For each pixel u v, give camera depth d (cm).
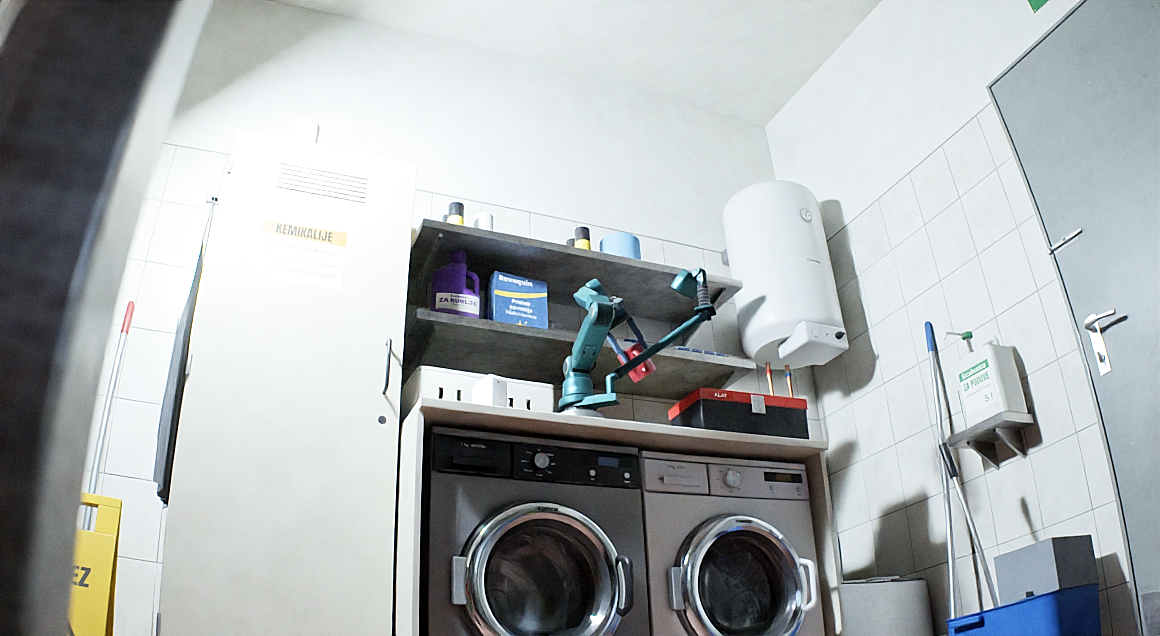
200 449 196.8
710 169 389.0
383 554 204.8
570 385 239.3
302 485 204.2
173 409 213.2
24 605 10.5
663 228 358.8
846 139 356.4
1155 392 197.7
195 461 194.9
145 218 263.8
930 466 280.8
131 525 218.9
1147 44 208.5
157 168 273.8
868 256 332.4
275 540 194.8
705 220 371.7
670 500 232.5
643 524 227.4
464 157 332.4
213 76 300.7
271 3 328.9
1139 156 211.5
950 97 296.3
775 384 344.6
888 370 310.9
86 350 14.0
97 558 170.7
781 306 313.5
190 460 194.4
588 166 357.6
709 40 366.0
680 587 217.7
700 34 362.5
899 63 327.1
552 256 286.6
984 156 276.8
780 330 312.3
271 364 215.3
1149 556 188.1
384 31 346.8
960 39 292.9
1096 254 225.3
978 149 280.0
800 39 365.2
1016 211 259.7
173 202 271.1
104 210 14.1
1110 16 223.0
